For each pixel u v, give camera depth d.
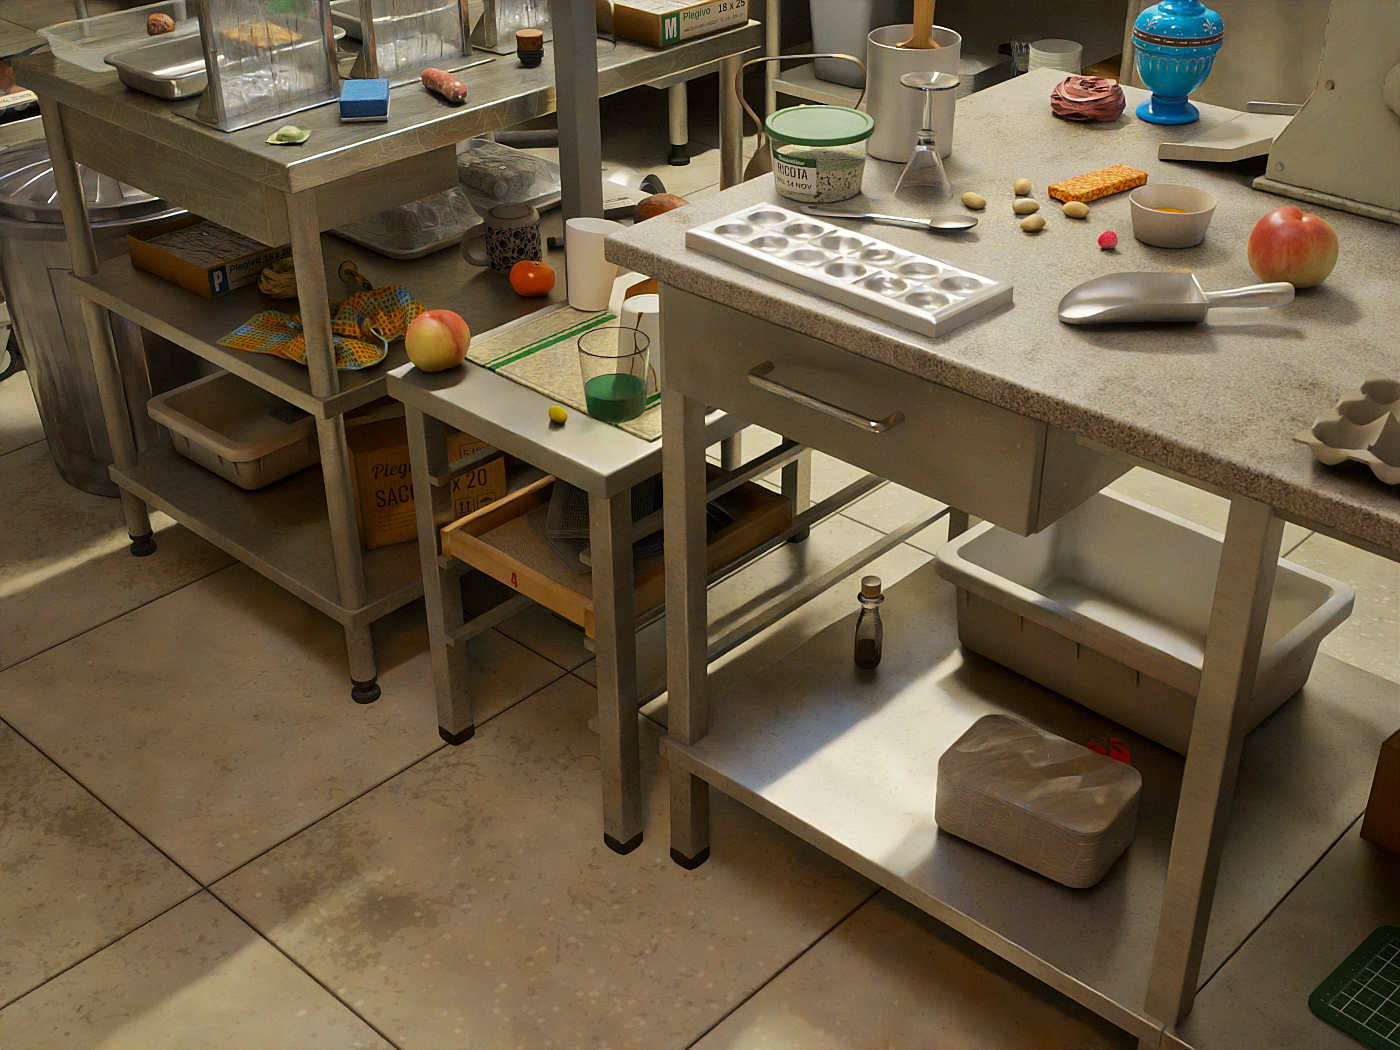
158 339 3.027
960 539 2.359
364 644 2.600
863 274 1.734
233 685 2.693
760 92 5.276
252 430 3.045
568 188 2.488
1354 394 1.468
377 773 2.507
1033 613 2.232
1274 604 2.319
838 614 2.848
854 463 1.773
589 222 2.427
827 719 2.264
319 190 2.365
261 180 2.236
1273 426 1.478
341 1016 2.111
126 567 2.989
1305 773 2.163
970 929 1.955
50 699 2.666
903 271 1.742
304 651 2.770
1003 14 4.778
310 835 2.393
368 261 2.798
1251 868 2.017
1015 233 1.859
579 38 2.368
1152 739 2.212
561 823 2.410
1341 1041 1.793
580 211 2.490
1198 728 1.632
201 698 2.665
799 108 1.984
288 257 2.753
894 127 2.031
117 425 2.890
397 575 2.644
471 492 2.733
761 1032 2.083
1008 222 1.887
